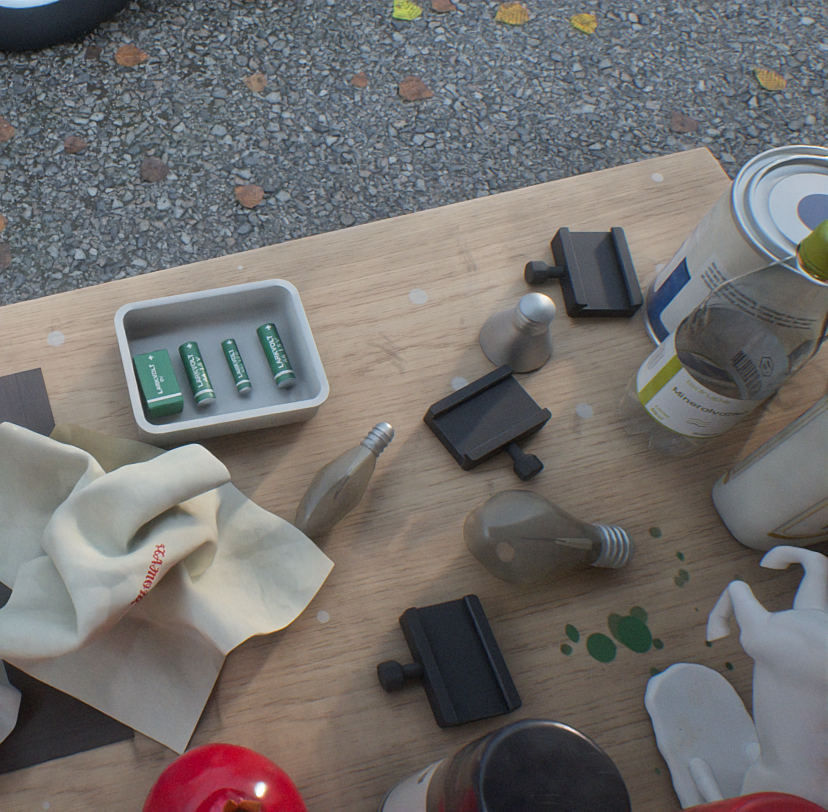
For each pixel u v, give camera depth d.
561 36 2.004
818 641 0.506
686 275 0.709
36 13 1.938
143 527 0.646
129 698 0.637
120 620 0.665
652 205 0.820
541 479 0.708
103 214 1.823
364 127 1.905
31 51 2.025
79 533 0.624
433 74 1.965
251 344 0.763
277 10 2.062
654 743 0.623
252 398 0.741
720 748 0.613
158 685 0.639
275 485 0.711
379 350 0.761
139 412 0.703
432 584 0.674
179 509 0.646
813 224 0.647
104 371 0.759
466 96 1.935
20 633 0.602
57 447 0.664
